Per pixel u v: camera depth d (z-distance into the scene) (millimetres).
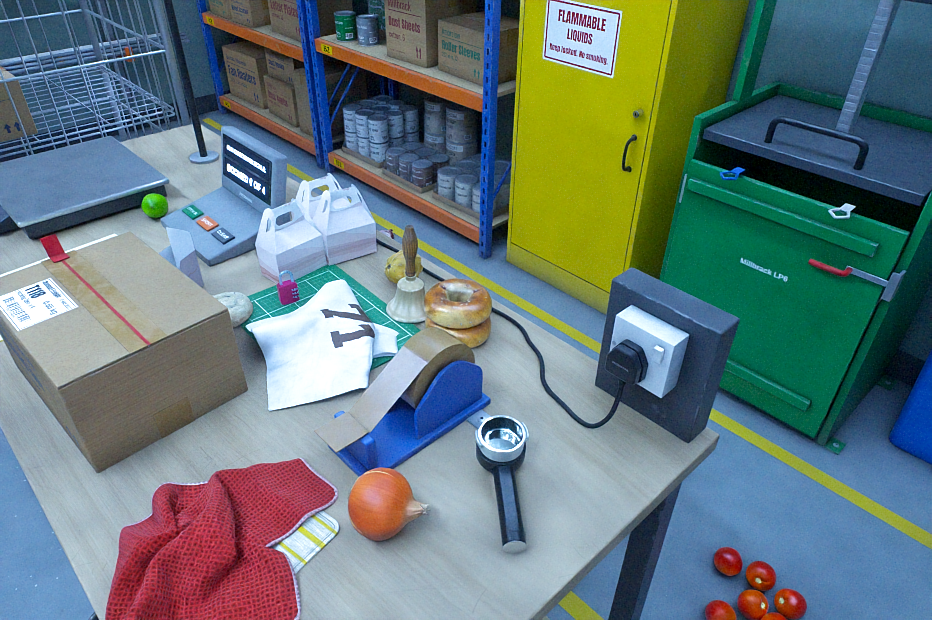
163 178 1441
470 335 1040
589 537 781
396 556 759
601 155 2295
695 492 1901
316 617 700
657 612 1610
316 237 1212
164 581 693
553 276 2719
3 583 1661
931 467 1980
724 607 1548
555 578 738
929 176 1667
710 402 882
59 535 779
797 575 1692
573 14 2151
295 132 3780
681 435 901
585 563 754
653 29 1970
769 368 2045
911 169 1700
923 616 1606
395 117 3333
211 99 4352
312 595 720
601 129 2252
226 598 703
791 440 2064
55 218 1329
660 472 860
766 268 1920
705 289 2102
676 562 1720
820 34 2047
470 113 3160
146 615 665
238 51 4028
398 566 749
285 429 917
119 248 1014
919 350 2205
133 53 3915
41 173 1458
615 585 1666
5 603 1619
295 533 779
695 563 1718
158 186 1435
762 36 1937
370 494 737
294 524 782
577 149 2362
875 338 1803
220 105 4319
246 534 763
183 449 887
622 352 836
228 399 959
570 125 2342
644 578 1067
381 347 1041
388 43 2927
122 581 698
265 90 4031
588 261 2541
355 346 1016
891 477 1949
